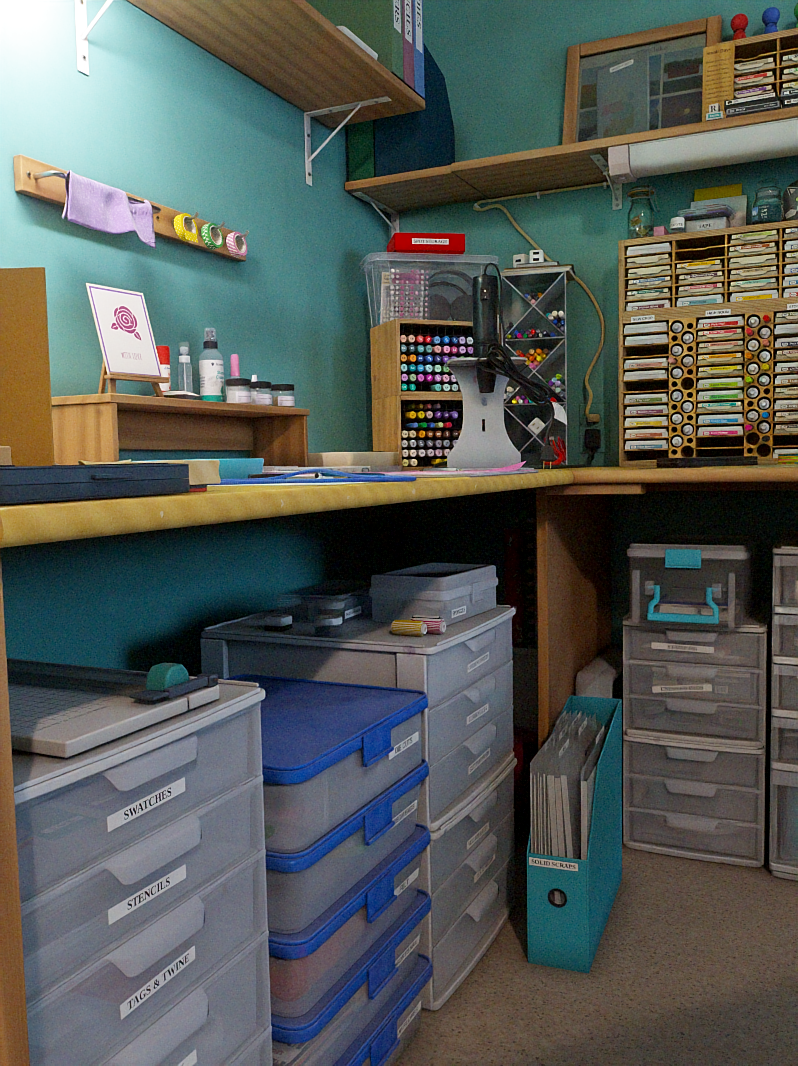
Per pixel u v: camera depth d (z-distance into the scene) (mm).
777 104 1785
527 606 2200
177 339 1656
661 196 2117
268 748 1037
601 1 2139
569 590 1877
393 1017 1161
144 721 773
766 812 1949
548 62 2202
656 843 1863
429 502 2421
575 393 2237
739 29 1957
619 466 2067
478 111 2283
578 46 2150
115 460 1321
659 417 2022
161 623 1628
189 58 1673
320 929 1002
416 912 1231
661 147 1878
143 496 673
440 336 2104
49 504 558
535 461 2006
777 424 2030
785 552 1673
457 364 1826
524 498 2312
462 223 2324
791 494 2051
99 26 1471
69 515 556
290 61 1766
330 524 2159
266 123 1898
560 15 2181
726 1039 1251
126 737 759
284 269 1967
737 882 1713
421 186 2170
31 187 1334
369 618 1537
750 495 2087
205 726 817
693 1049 1232
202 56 1707
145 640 1591
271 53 1729
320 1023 1002
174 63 1636
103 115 1482
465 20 2279
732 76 1909
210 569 1752
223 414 1693
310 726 1120
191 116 1681
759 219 1914
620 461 2065
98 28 1469
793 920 1568
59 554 1413
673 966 1435
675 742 1807
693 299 1971
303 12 1574
